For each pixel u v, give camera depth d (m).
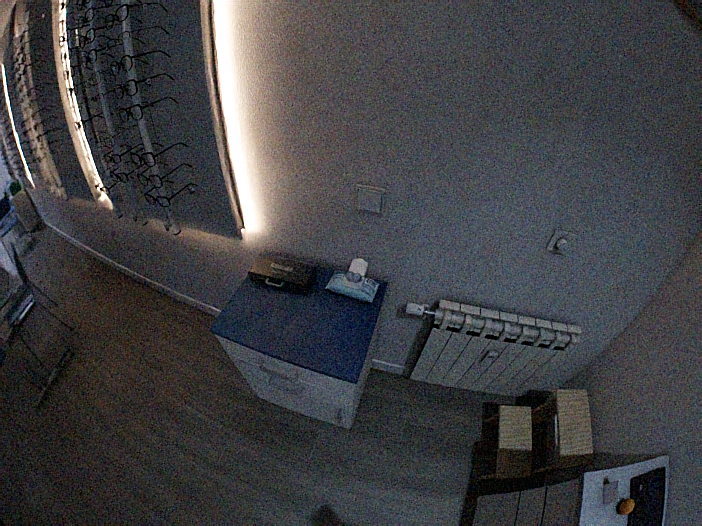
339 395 0.889
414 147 0.714
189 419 1.215
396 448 1.201
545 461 1.037
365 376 1.228
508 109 0.569
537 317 0.969
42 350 1.240
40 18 0.391
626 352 0.798
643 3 0.209
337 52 0.596
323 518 0.910
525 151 0.620
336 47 0.587
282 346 0.829
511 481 0.993
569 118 0.519
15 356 0.775
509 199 0.720
